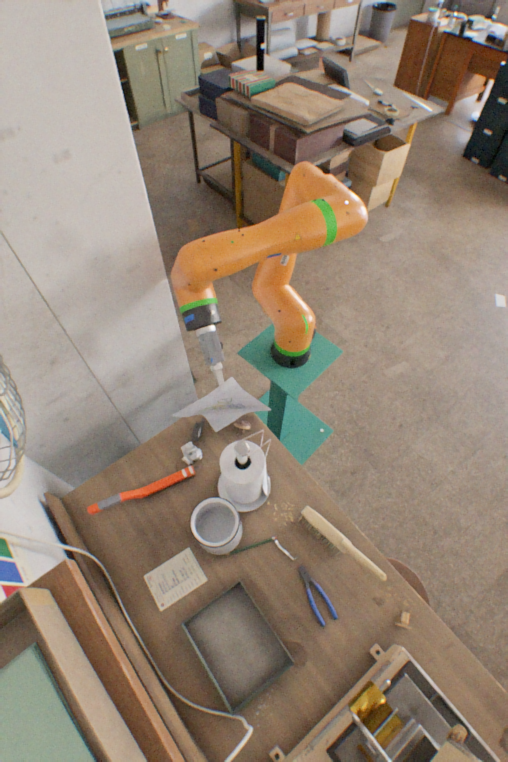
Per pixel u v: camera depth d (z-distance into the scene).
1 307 0.818
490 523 1.892
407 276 2.834
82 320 0.996
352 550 1.009
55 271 0.846
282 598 1.009
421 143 3.915
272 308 1.317
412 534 1.875
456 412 2.233
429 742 0.676
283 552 1.073
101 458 1.547
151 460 1.221
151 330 1.205
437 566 1.792
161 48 3.614
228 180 3.326
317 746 0.787
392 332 2.553
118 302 1.035
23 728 0.266
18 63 0.550
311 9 4.254
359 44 5.374
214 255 0.867
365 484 2.016
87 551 1.064
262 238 0.910
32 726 0.267
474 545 1.838
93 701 0.258
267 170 2.472
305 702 0.883
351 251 2.980
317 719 0.865
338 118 2.024
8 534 0.699
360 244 3.025
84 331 1.027
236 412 1.294
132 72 3.610
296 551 1.074
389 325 2.584
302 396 2.302
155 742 0.267
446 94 4.188
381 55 5.339
